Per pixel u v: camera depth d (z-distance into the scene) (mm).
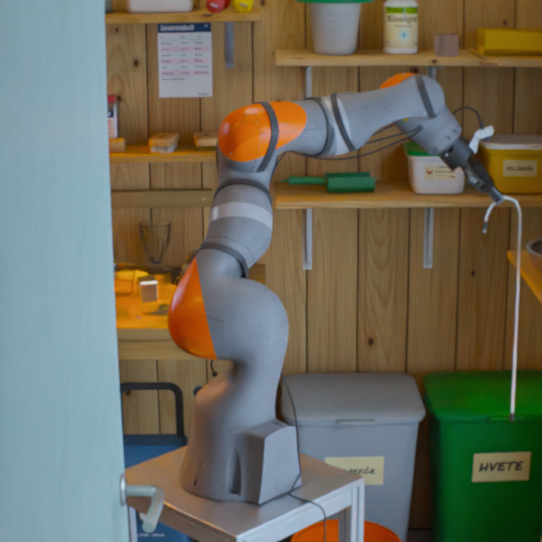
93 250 1592
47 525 1205
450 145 2766
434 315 3607
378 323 3611
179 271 3435
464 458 3336
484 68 3411
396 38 3234
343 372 3651
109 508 1698
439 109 2718
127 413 3678
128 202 3473
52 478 1245
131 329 2996
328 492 2546
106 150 1732
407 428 3304
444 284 3582
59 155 1324
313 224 3527
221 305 2447
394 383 3495
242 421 2499
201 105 3431
